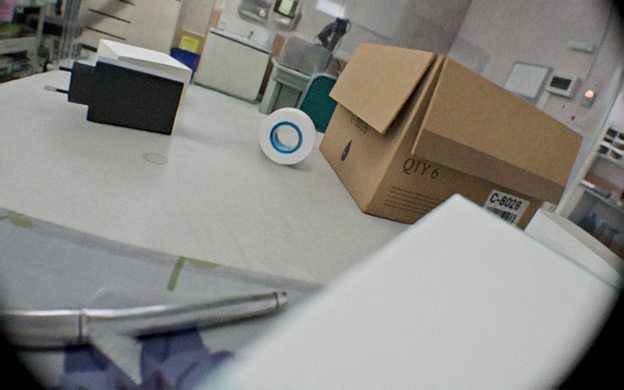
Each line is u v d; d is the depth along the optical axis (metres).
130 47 0.360
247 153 0.307
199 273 0.141
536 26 3.201
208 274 0.142
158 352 0.098
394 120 0.270
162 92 0.255
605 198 3.645
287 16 4.086
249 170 0.271
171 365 0.096
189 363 0.100
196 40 4.037
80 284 0.109
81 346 0.087
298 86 2.139
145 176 0.200
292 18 4.105
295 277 0.165
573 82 2.560
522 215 0.323
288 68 2.115
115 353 0.086
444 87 0.232
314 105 1.702
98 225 0.143
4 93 0.222
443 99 0.234
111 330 0.090
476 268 0.055
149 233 0.153
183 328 0.107
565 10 2.851
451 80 0.232
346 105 0.331
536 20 3.216
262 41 4.255
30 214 0.129
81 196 0.157
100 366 0.086
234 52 3.860
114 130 0.243
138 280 0.122
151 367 0.093
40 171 0.160
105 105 0.239
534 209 0.323
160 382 0.090
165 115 0.265
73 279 0.109
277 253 0.178
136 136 0.248
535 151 0.274
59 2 2.993
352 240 0.224
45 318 0.080
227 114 0.411
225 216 0.193
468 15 4.451
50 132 0.200
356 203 0.290
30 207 0.133
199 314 0.109
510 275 0.057
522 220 0.325
